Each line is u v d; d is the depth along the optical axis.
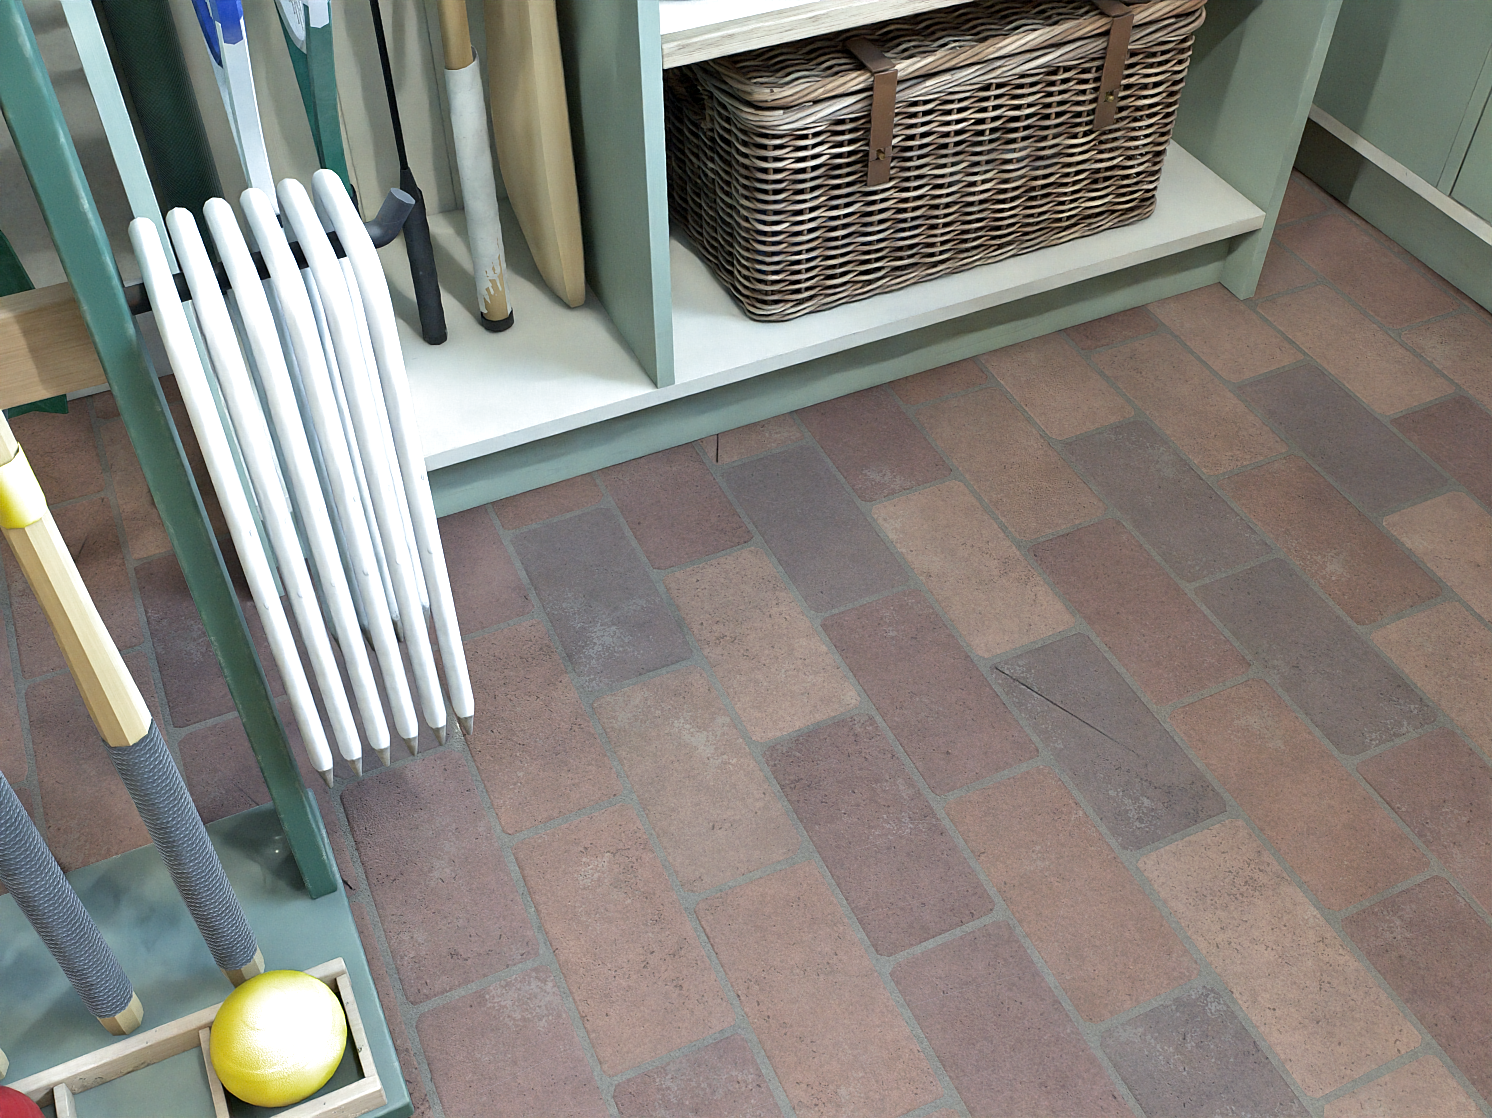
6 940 1.144
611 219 1.421
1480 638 1.389
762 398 1.581
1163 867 1.216
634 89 1.242
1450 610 1.414
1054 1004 1.132
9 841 0.891
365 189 1.612
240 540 0.878
